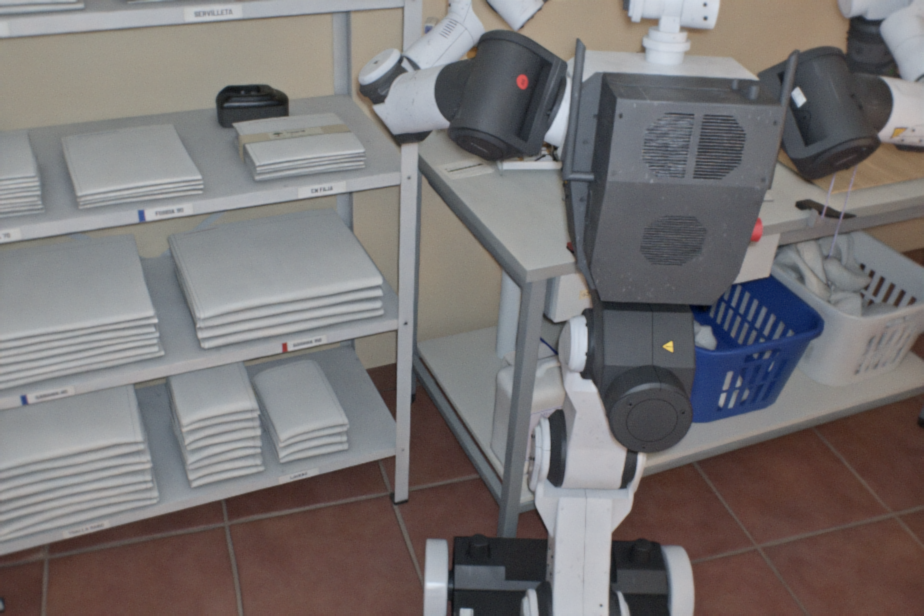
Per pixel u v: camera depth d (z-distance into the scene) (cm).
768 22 267.2
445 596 199.3
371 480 249.5
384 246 254.5
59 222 167.3
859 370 258.8
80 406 204.4
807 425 251.1
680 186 113.5
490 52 123.1
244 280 200.5
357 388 249.6
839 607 221.9
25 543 201.5
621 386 126.8
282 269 204.9
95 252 203.6
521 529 237.7
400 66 142.3
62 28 150.6
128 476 204.3
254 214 233.6
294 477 223.1
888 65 164.3
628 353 128.9
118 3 156.2
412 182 192.7
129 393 210.1
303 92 221.9
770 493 252.9
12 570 218.6
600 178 117.3
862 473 261.2
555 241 186.2
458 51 151.8
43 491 198.5
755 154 111.7
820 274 263.4
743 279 206.0
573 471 166.7
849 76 125.4
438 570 200.8
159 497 212.0
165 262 225.4
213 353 196.4
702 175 112.8
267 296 196.4
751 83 111.7
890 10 156.1
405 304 208.8
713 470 259.4
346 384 250.8
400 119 139.8
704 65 125.8
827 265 270.8
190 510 237.3
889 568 232.7
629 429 127.1
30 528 201.3
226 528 233.2
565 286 185.3
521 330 191.3
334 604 215.5
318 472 225.4
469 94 122.9
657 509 245.8
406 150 188.1
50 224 166.8
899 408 286.5
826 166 125.8
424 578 215.9
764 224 196.8
